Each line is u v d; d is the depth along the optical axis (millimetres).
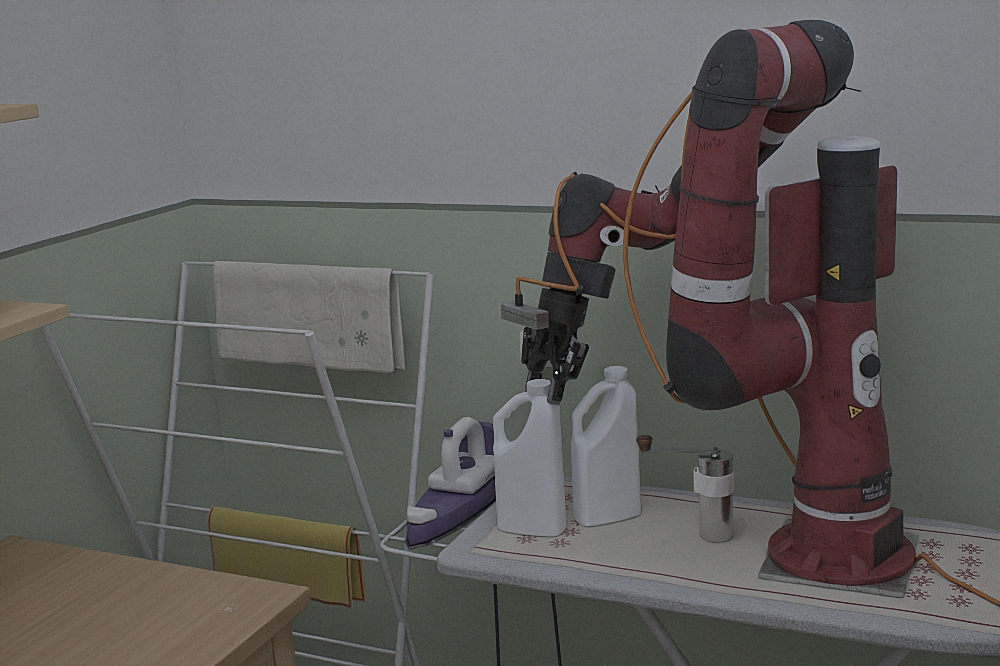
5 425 2084
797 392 1796
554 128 2131
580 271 1890
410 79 2220
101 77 2239
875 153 1657
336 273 2281
